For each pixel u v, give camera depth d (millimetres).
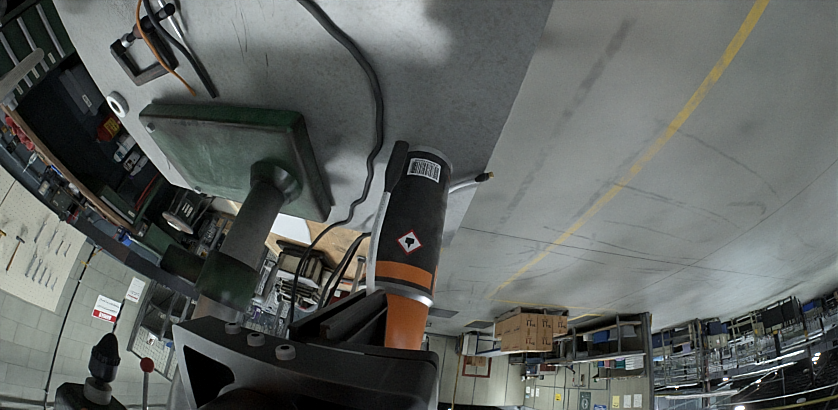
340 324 101
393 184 183
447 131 254
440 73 202
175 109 240
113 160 1370
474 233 2162
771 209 1093
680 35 610
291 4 157
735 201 1189
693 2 482
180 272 209
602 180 1395
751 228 1362
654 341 6532
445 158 279
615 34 725
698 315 4431
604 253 2140
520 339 3661
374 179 337
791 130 579
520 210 1794
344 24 173
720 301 3362
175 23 148
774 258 1674
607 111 1020
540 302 3695
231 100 247
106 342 142
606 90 936
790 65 371
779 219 1135
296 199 344
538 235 2038
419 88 217
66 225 938
